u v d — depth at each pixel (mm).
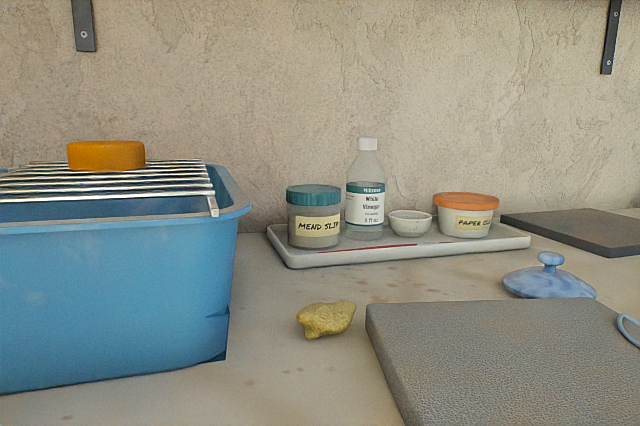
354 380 302
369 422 261
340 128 681
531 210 817
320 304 368
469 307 360
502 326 328
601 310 357
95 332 283
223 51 611
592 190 848
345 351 339
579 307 362
